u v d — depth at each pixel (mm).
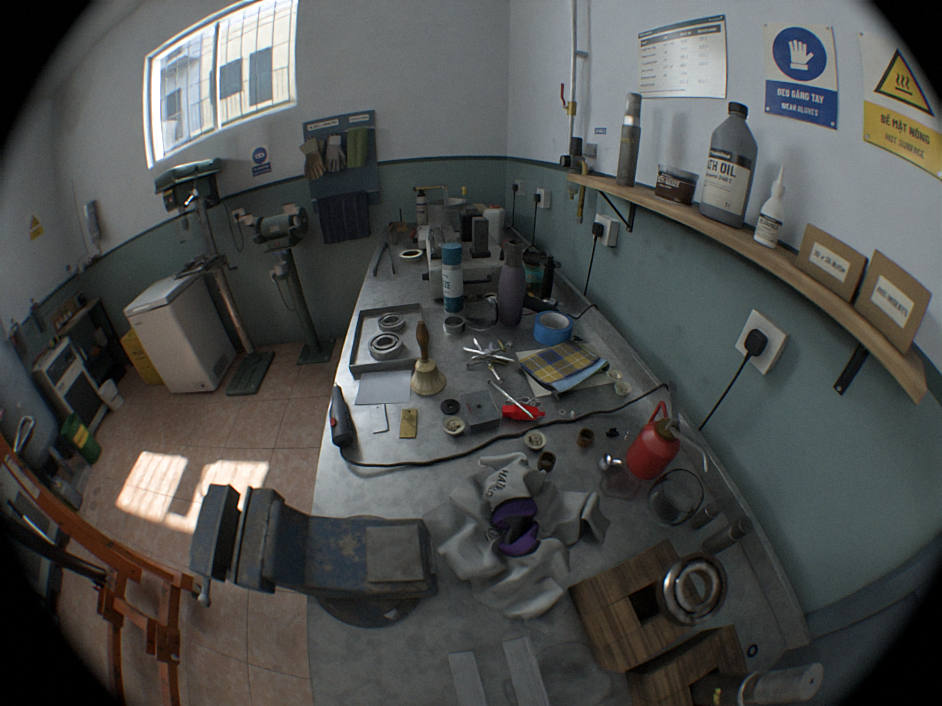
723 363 480
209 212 1386
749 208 359
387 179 1641
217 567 166
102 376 1382
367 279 1090
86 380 935
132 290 1397
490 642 246
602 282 925
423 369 603
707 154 414
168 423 1317
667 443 400
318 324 2122
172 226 1312
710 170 328
